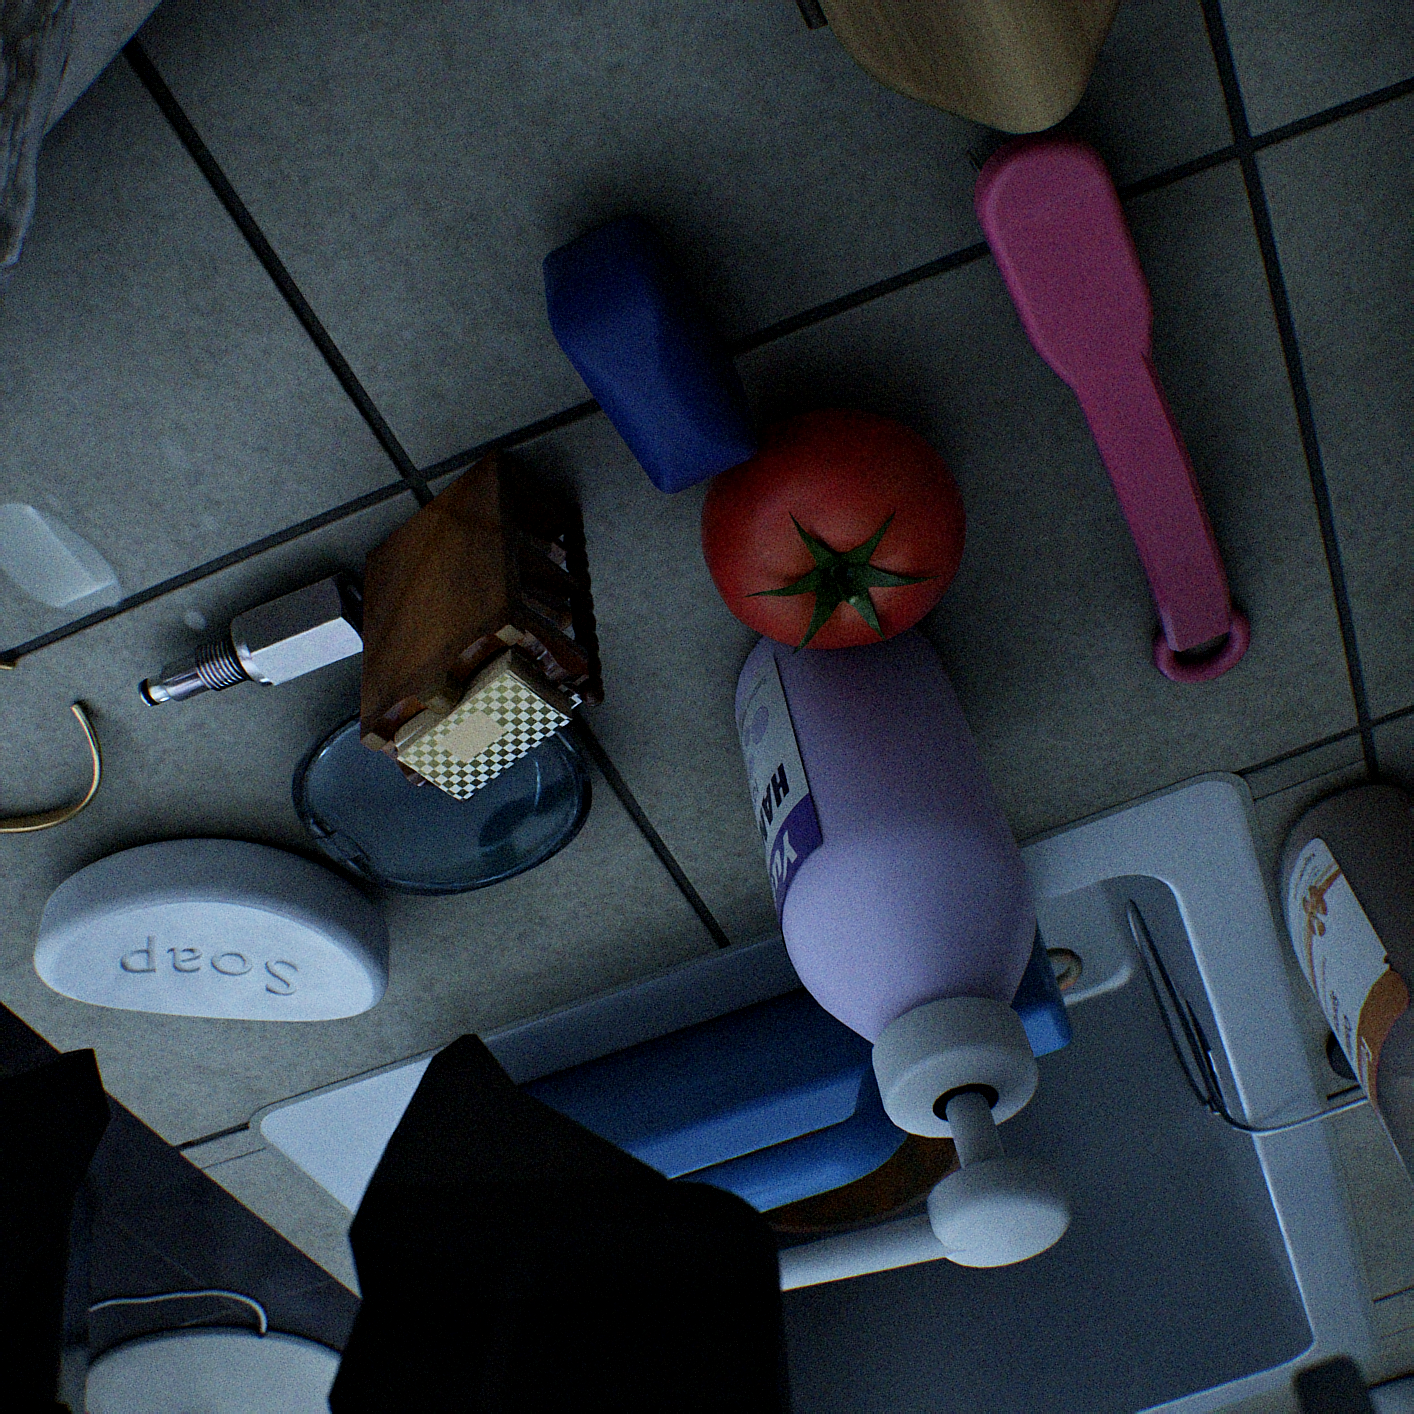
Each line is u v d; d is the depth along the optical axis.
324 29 0.317
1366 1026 0.464
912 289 0.373
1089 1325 0.829
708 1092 0.475
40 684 0.413
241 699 0.425
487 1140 0.134
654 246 0.337
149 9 0.290
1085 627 0.446
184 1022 0.504
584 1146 0.129
